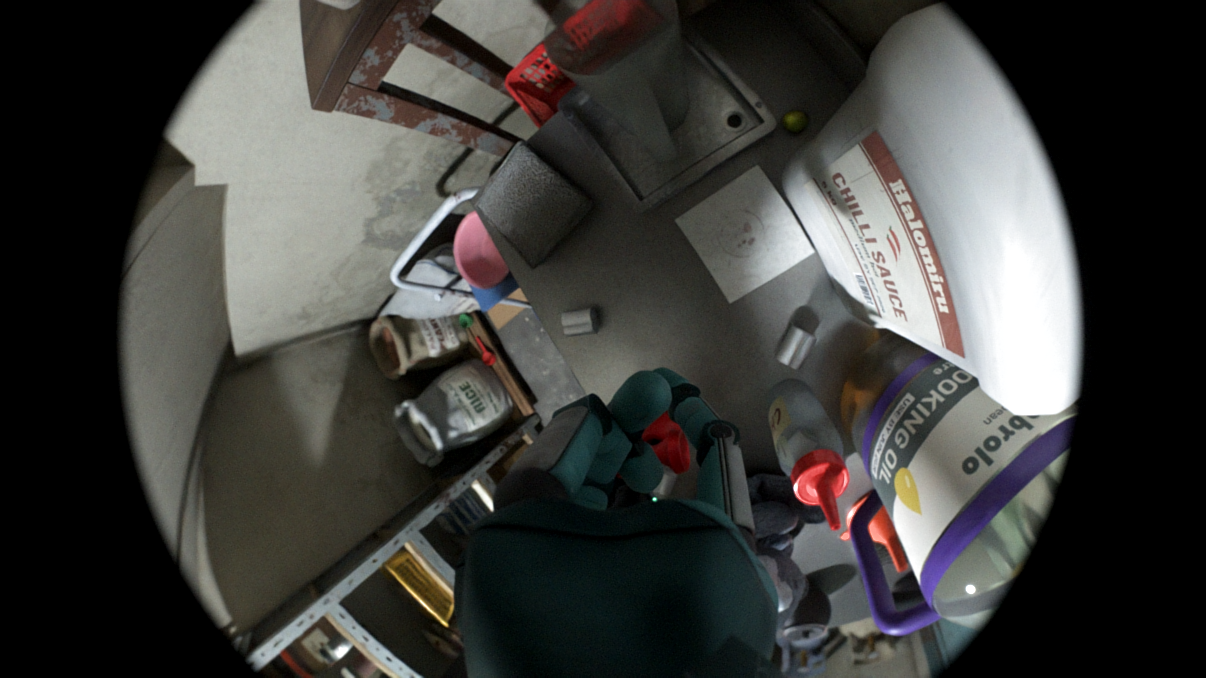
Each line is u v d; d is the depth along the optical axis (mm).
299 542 634
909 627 85
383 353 1230
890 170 86
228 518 458
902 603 193
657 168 284
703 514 54
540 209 318
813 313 268
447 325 1353
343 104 155
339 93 143
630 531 54
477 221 722
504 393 1432
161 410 235
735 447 115
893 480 147
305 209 497
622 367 365
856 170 113
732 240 274
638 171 292
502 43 443
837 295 254
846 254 185
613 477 133
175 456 283
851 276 197
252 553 470
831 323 263
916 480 121
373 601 719
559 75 557
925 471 116
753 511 286
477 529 57
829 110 203
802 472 176
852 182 123
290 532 626
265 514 581
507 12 372
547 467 74
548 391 1464
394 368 1240
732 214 267
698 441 129
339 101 150
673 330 330
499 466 1264
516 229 334
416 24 133
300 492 734
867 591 138
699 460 127
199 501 392
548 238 323
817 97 203
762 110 217
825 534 318
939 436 116
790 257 257
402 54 343
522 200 322
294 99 270
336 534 766
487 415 1290
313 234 582
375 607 709
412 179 686
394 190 675
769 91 220
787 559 235
